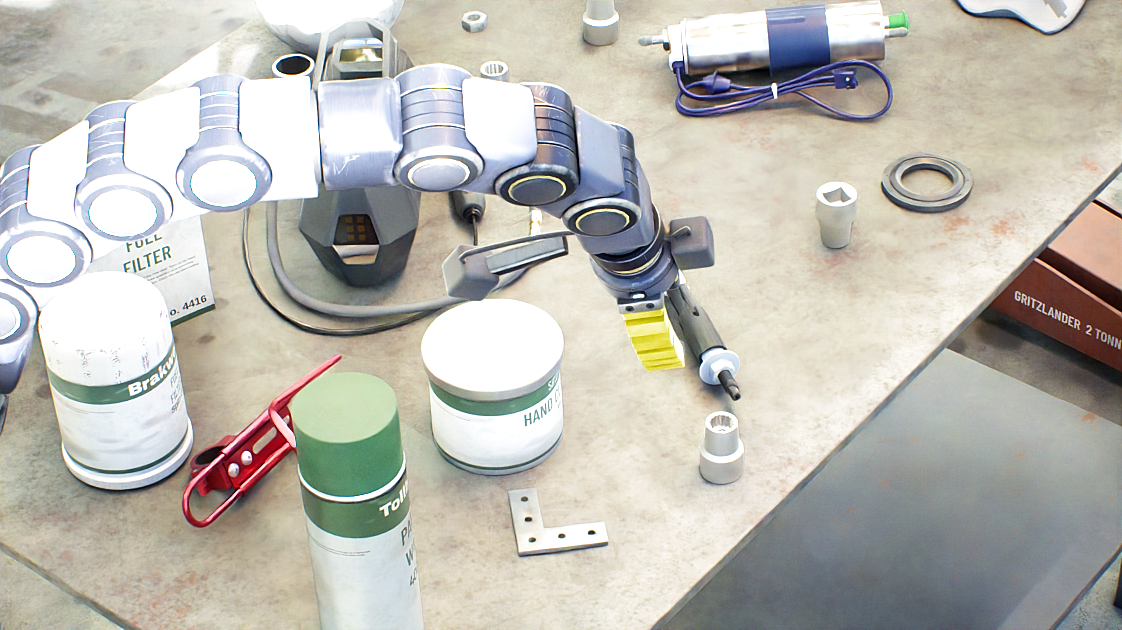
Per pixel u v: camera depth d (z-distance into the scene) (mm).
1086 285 3036
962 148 2037
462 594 1673
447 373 1724
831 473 2656
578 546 1699
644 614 1653
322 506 1534
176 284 1878
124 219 1300
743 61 2095
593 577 1681
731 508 1727
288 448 1774
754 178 2015
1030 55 2137
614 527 1717
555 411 1758
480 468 1757
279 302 1916
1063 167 2013
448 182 1308
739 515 1721
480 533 1717
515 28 2195
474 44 2178
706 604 2517
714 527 1713
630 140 1381
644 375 1837
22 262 1317
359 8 2201
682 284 1878
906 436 2696
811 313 1884
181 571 1698
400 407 1819
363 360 1861
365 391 1530
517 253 1449
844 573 2542
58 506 1751
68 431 1740
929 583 2527
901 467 2659
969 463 2659
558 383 1754
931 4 2203
